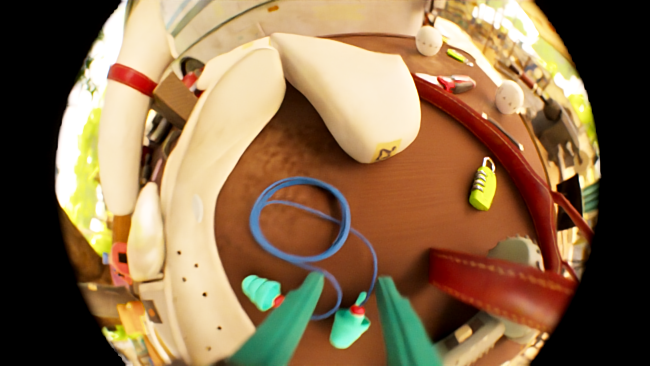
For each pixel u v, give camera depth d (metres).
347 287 0.115
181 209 0.150
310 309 0.068
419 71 0.197
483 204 0.102
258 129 0.171
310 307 0.070
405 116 0.100
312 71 0.106
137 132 0.105
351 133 0.106
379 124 0.098
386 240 0.124
